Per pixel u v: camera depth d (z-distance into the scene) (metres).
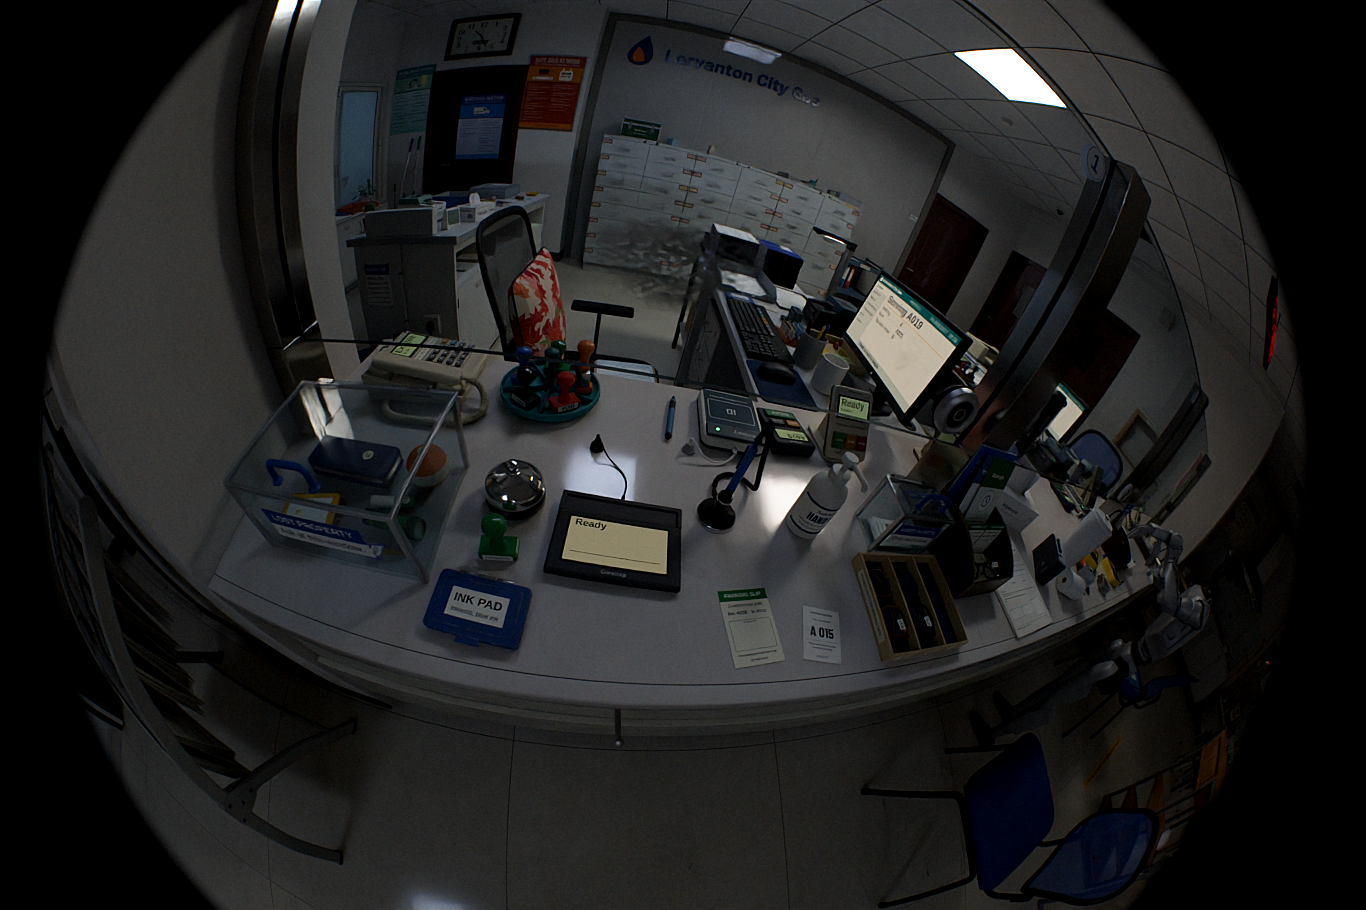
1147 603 1.542
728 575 0.498
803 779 0.908
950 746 1.006
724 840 0.744
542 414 0.595
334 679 0.580
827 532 0.596
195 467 0.227
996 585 0.552
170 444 0.178
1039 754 0.584
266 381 0.357
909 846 0.712
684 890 0.614
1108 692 0.543
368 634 0.316
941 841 0.707
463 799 0.674
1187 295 0.886
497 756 0.795
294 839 0.255
